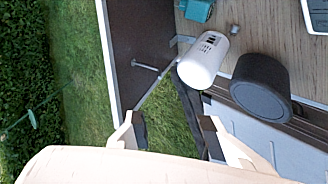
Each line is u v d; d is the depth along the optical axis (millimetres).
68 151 126
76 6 2244
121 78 358
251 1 427
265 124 554
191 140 1483
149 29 441
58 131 3043
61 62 2865
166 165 103
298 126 547
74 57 2582
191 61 360
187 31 542
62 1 2484
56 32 2795
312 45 389
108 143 133
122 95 361
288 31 403
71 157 121
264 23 423
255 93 344
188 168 100
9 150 2465
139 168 104
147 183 97
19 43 2469
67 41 2618
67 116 3147
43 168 120
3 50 2327
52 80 2878
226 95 644
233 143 119
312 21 361
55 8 2674
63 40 2731
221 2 465
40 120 2806
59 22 2655
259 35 433
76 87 2751
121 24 355
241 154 114
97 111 2427
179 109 1486
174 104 1492
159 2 478
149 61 442
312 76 401
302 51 399
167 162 104
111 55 332
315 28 361
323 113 588
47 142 2931
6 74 2394
